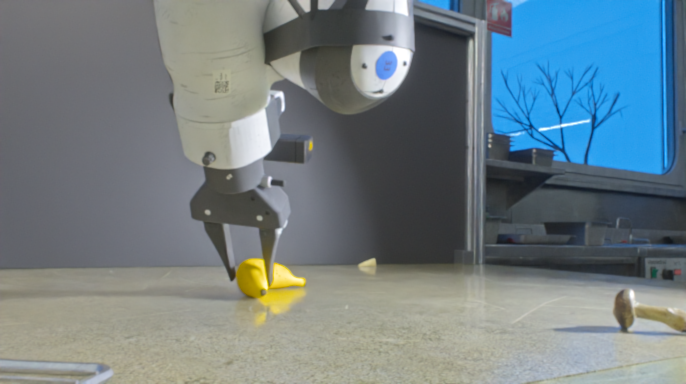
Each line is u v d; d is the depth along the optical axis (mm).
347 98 429
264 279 580
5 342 340
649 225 3539
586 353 349
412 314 498
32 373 271
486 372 293
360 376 279
